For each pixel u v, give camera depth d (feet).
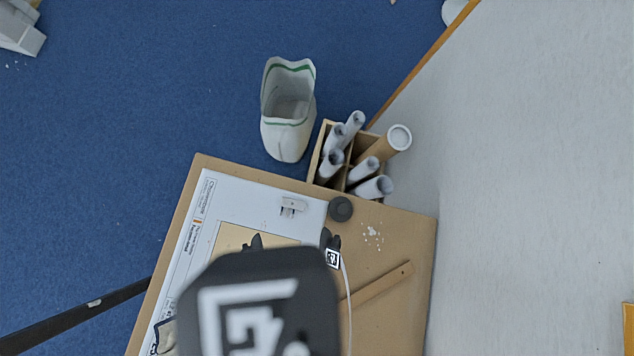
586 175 0.793
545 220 0.886
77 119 3.672
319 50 4.483
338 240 0.794
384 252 1.414
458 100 1.634
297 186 1.419
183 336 0.185
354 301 1.314
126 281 3.353
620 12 0.809
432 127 1.901
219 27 4.294
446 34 2.030
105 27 4.008
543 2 1.133
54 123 3.617
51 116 3.630
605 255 0.698
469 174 1.349
